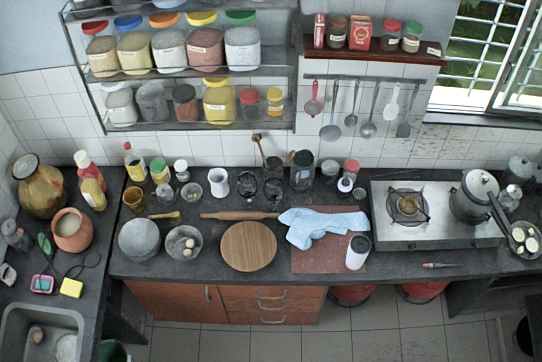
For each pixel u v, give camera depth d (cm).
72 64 155.4
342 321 248.1
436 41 147.7
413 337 240.9
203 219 193.7
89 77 142.7
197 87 168.1
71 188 200.4
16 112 174.8
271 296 198.5
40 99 169.2
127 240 178.6
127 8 119.0
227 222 192.9
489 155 201.4
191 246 183.1
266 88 169.0
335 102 171.6
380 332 243.5
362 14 140.0
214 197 200.5
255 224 187.9
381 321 247.6
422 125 185.2
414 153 201.6
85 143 195.3
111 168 207.6
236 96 172.6
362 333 243.5
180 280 178.7
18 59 150.0
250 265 176.7
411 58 139.7
